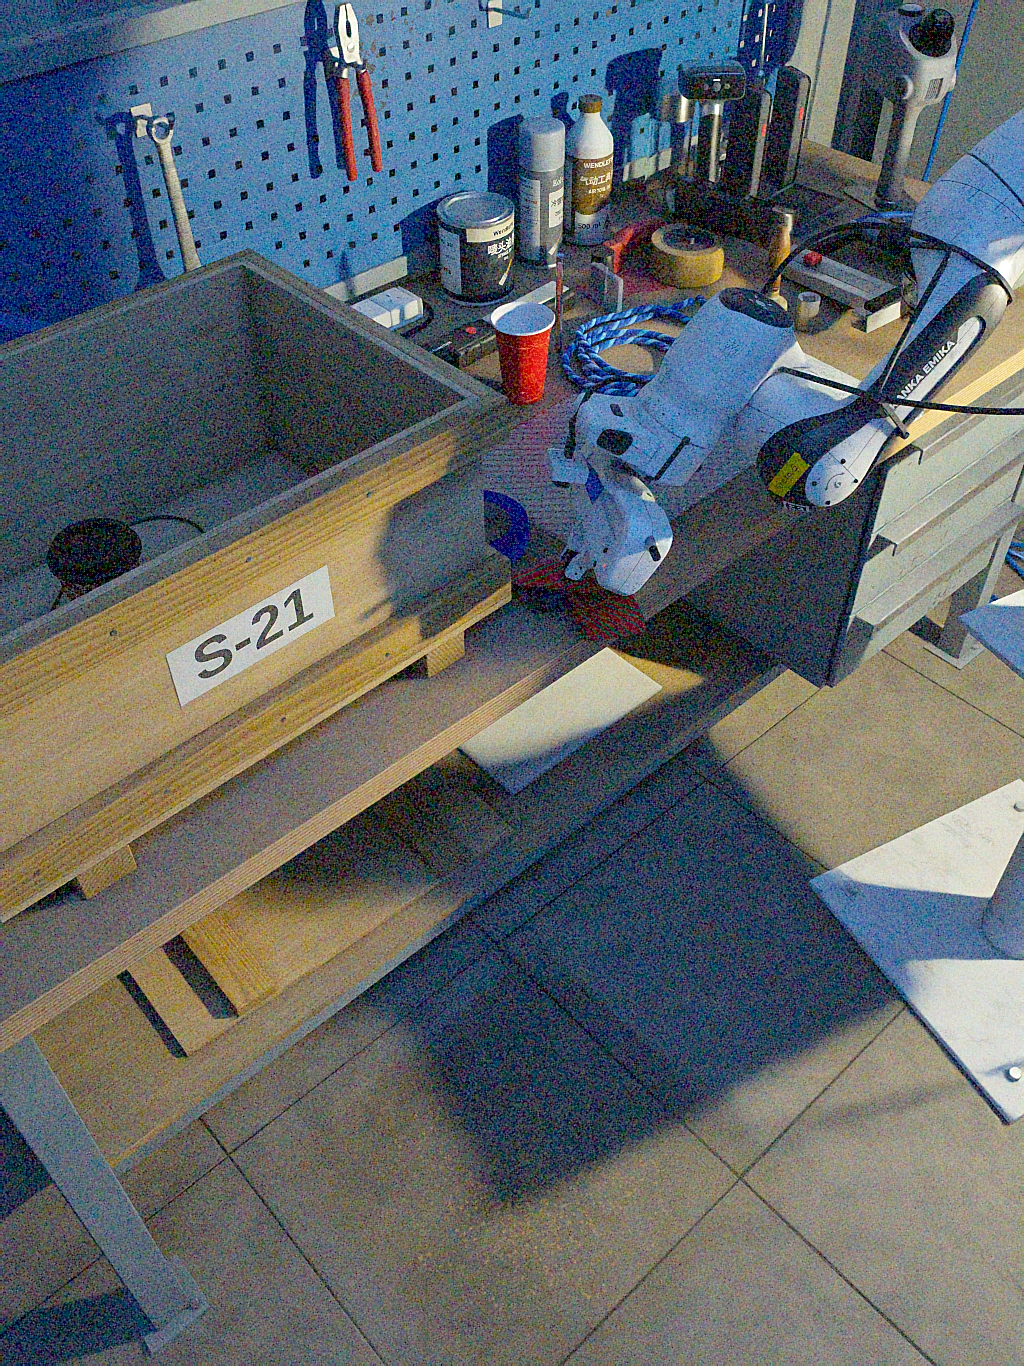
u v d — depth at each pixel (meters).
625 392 1.540
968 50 2.192
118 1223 1.308
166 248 1.453
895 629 2.013
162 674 0.969
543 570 1.230
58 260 1.370
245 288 1.259
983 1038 1.776
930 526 1.775
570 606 1.262
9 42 1.226
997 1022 1.794
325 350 1.203
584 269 1.798
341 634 1.099
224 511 1.324
